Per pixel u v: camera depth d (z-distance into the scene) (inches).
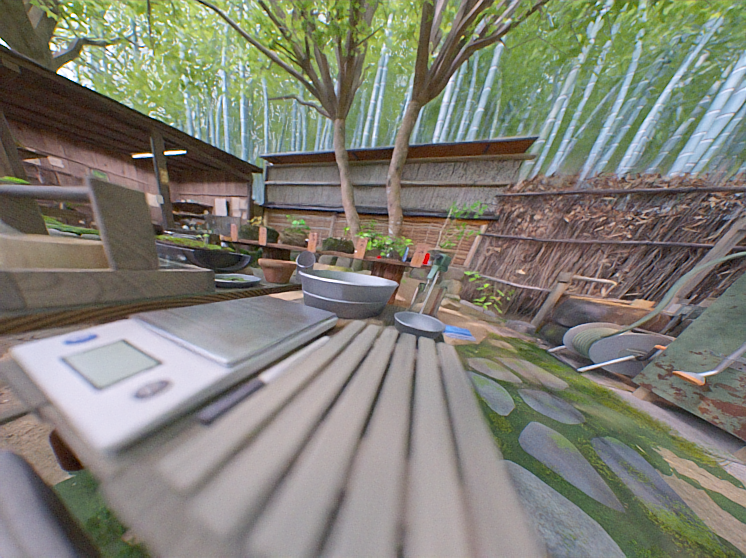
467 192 90.00
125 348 5.31
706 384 24.70
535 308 75.48
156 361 4.96
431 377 5.68
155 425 3.68
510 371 34.07
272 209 129.99
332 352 6.28
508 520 2.53
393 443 3.38
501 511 2.61
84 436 3.54
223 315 8.00
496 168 84.75
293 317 9.03
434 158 90.28
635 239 56.23
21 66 51.71
